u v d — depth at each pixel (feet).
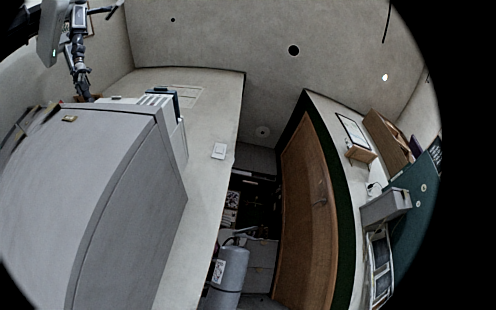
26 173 0.420
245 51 4.600
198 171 2.382
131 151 0.611
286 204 5.137
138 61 5.827
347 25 1.957
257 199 7.331
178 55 5.344
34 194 0.354
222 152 2.599
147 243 0.864
